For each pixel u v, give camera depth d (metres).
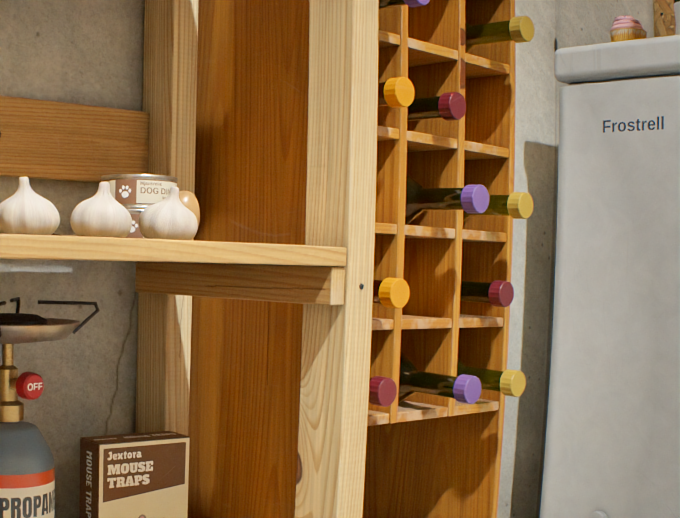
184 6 1.219
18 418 1.042
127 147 1.244
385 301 1.113
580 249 1.561
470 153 1.268
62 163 1.194
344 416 1.016
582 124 1.543
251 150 1.210
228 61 1.237
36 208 0.859
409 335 1.304
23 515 1.017
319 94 1.022
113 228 0.902
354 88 0.986
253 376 1.223
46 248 0.806
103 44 1.237
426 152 1.268
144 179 1.120
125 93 1.262
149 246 0.862
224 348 1.265
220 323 1.269
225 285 1.125
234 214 1.240
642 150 1.459
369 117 1.001
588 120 1.534
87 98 1.232
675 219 1.421
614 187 1.504
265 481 1.212
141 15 1.265
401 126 1.162
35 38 1.183
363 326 1.020
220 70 1.250
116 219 0.902
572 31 1.827
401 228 1.175
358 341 1.018
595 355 1.546
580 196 1.555
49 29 1.193
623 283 1.500
